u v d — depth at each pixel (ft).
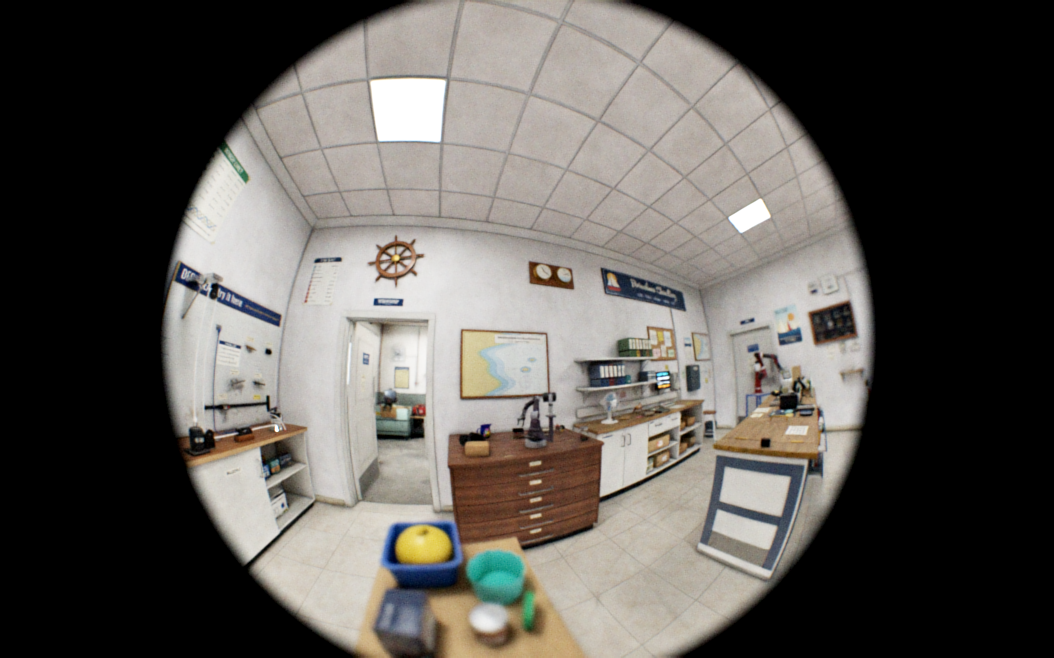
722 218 5.889
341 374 5.550
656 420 7.192
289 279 5.012
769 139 1.827
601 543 3.891
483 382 6.913
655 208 6.439
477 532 3.709
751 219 5.236
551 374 7.774
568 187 6.041
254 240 2.938
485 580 1.522
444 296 7.114
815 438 1.300
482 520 3.818
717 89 1.494
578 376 8.105
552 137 4.192
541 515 4.219
